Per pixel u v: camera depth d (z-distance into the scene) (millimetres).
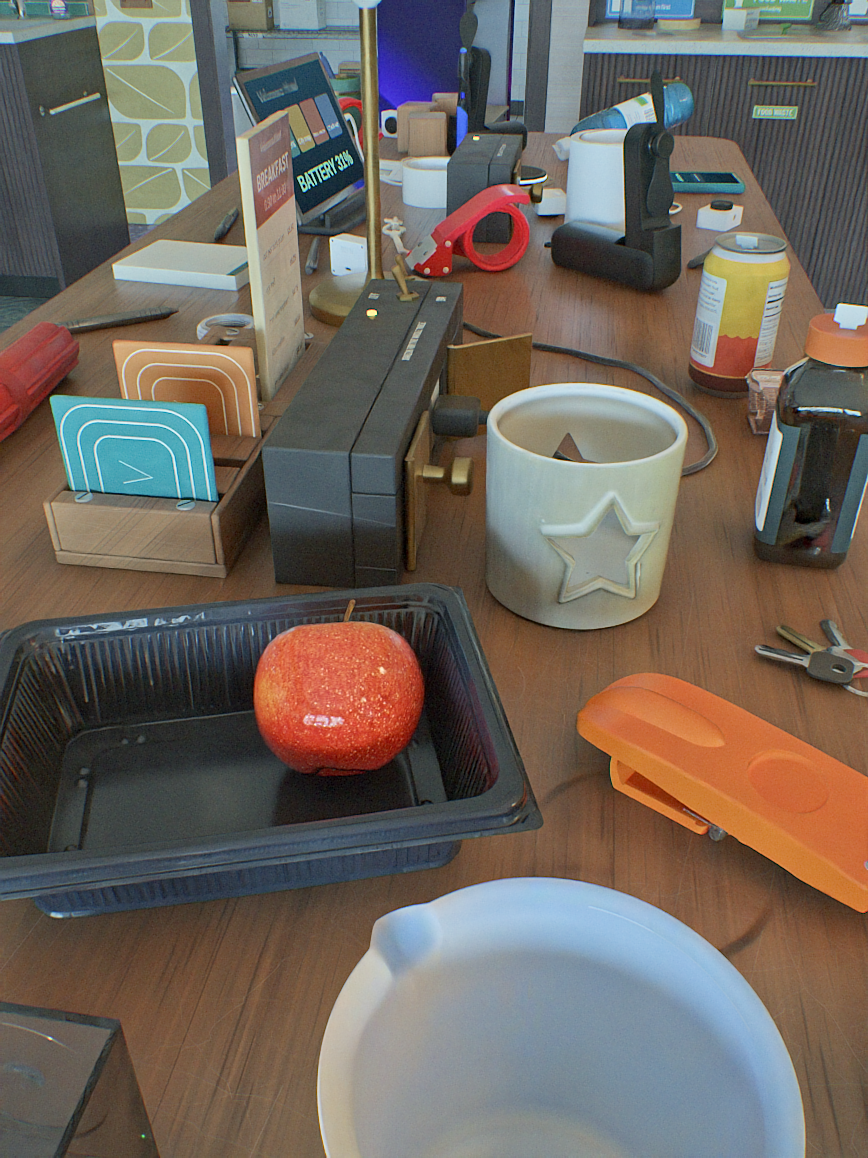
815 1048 359
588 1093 312
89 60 3778
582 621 561
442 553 636
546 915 276
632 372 885
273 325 721
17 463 740
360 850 375
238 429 678
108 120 3966
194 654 495
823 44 2974
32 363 795
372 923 404
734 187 1433
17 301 3819
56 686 483
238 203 1396
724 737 443
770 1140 223
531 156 1659
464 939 275
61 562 624
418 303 759
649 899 414
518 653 551
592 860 431
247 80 1151
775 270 774
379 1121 275
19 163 3518
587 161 1141
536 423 599
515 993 294
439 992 281
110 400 579
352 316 735
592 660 545
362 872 419
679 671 537
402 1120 294
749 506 686
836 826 408
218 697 504
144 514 594
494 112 4511
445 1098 309
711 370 823
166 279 1092
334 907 411
